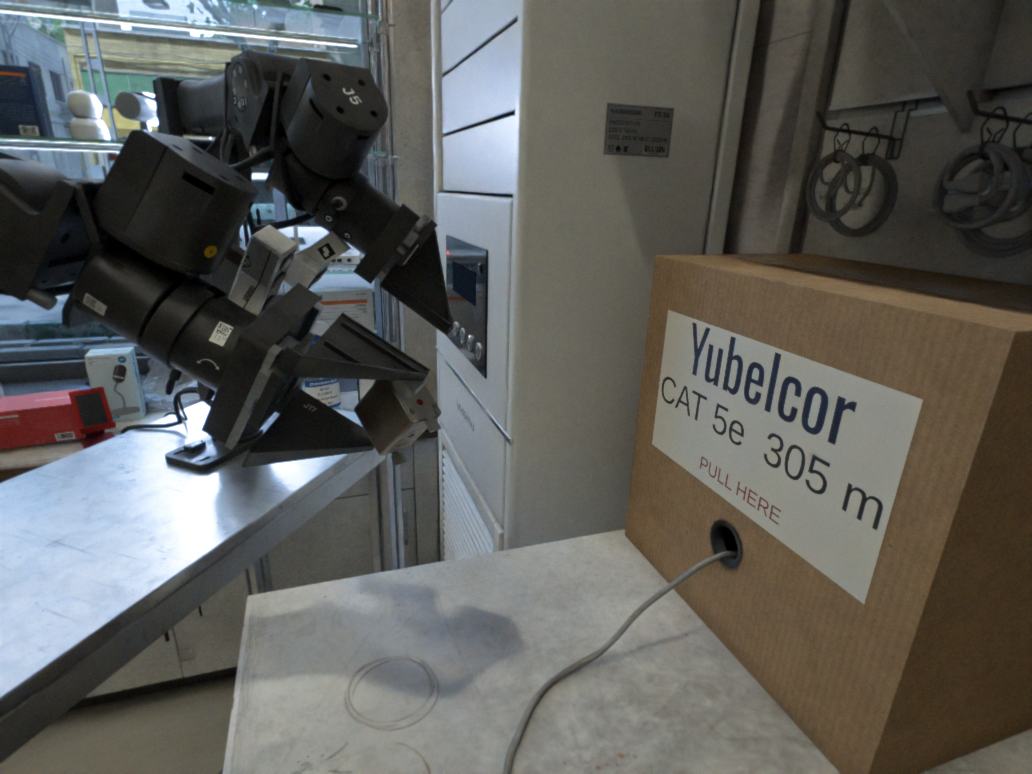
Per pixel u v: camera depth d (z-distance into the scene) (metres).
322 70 0.426
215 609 1.428
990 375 0.307
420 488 1.500
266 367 0.342
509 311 0.743
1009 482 0.338
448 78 0.975
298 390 0.446
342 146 0.439
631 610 0.585
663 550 0.630
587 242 0.713
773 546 0.471
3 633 0.480
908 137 0.543
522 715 0.465
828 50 0.624
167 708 1.473
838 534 0.408
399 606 0.581
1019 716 0.450
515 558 0.661
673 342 0.579
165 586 0.546
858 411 0.385
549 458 0.801
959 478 0.327
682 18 0.660
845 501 0.401
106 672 0.502
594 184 0.691
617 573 0.640
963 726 0.425
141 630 0.530
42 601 0.518
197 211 0.332
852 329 0.384
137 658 1.406
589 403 0.792
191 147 0.355
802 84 0.675
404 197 1.741
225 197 0.337
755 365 0.472
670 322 0.581
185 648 1.436
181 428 0.883
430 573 0.632
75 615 0.502
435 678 0.498
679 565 0.603
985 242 0.461
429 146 1.716
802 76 0.674
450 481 1.186
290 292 0.375
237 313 0.368
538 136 0.652
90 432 1.240
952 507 0.332
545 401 0.769
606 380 0.789
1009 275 0.474
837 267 0.538
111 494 0.695
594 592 0.609
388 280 0.540
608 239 0.721
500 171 0.759
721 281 0.504
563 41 0.627
